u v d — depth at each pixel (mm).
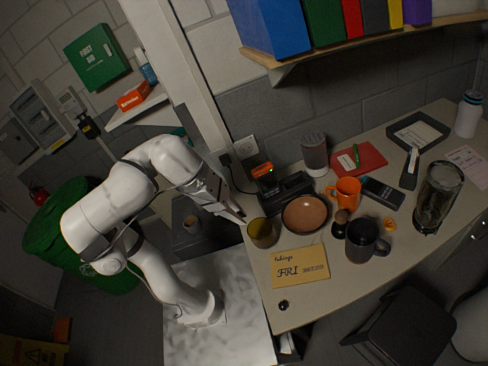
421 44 688
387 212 610
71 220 298
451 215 508
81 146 1438
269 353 521
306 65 673
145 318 1334
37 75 1024
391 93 814
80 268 1187
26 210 1635
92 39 953
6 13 710
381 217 607
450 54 742
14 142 1138
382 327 570
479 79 847
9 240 1423
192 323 584
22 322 1170
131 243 513
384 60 709
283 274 585
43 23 856
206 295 641
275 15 316
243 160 848
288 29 336
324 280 542
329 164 820
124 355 1141
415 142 749
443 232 488
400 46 682
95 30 929
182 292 517
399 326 548
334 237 614
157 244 1834
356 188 649
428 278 950
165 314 700
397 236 545
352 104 809
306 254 606
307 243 641
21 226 1618
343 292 499
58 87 1128
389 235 558
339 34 357
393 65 730
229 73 634
